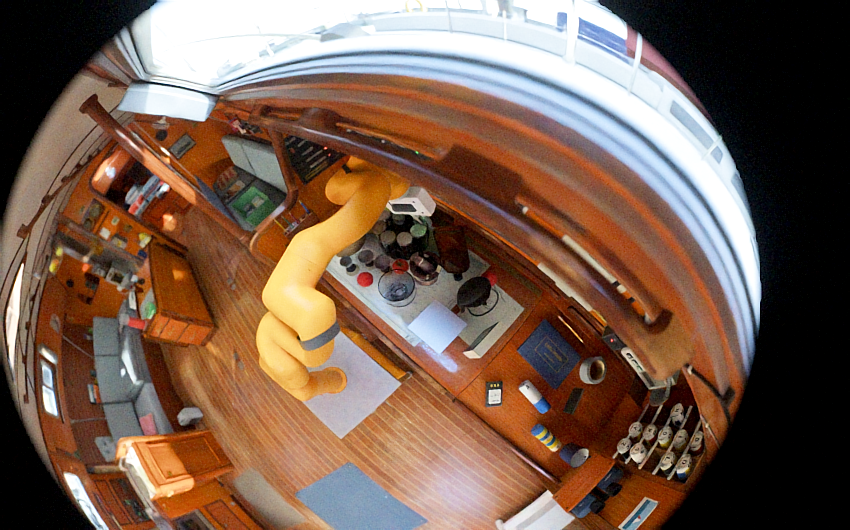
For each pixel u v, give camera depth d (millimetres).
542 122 62
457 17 704
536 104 55
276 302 379
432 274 714
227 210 1991
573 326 645
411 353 746
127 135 228
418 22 934
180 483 823
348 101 150
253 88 197
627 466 202
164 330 1397
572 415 540
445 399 1394
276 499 1282
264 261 938
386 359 1370
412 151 595
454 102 98
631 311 110
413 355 742
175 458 993
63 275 926
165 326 1383
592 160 60
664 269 58
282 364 489
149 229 1838
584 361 586
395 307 808
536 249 153
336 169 866
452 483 1155
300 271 389
